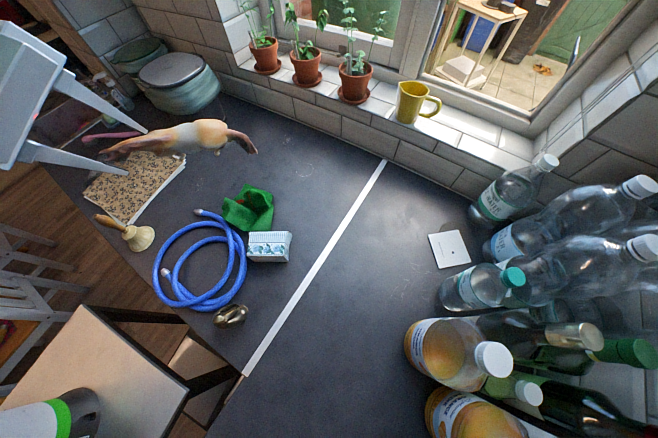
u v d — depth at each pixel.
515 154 0.540
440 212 0.634
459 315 0.499
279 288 0.540
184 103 0.663
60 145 0.814
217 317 0.422
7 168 0.174
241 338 0.484
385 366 0.454
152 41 0.798
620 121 0.321
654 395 0.247
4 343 0.833
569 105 0.459
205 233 0.613
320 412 0.414
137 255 0.581
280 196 0.668
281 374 0.449
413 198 0.658
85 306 0.595
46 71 0.141
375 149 0.725
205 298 0.506
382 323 0.497
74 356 0.524
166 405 0.479
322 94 0.662
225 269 0.563
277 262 0.572
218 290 0.527
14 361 0.842
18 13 1.584
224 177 0.708
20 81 0.129
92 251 1.525
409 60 0.598
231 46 0.697
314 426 0.402
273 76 0.716
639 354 0.215
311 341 0.481
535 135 0.555
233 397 0.427
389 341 0.478
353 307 0.516
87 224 1.640
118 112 0.257
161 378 0.507
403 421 0.403
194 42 0.781
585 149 0.382
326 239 0.601
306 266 0.566
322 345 0.477
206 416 0.881
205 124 0.337
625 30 0.333
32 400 0.471
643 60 0.298
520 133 0.575
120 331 0.587
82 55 0.854
